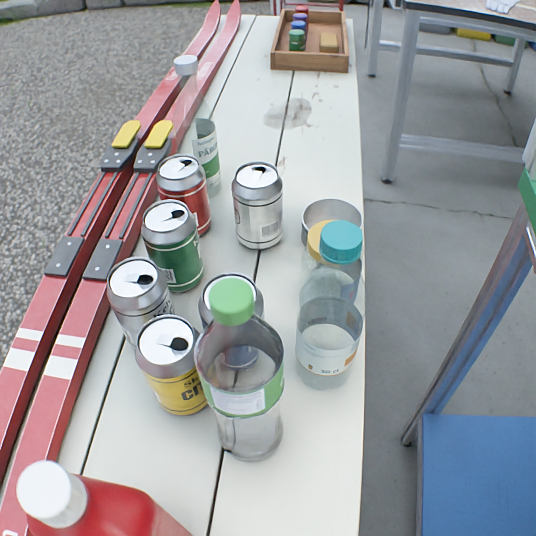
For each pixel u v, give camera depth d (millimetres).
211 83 993
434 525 819
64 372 496
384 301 1487
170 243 529
